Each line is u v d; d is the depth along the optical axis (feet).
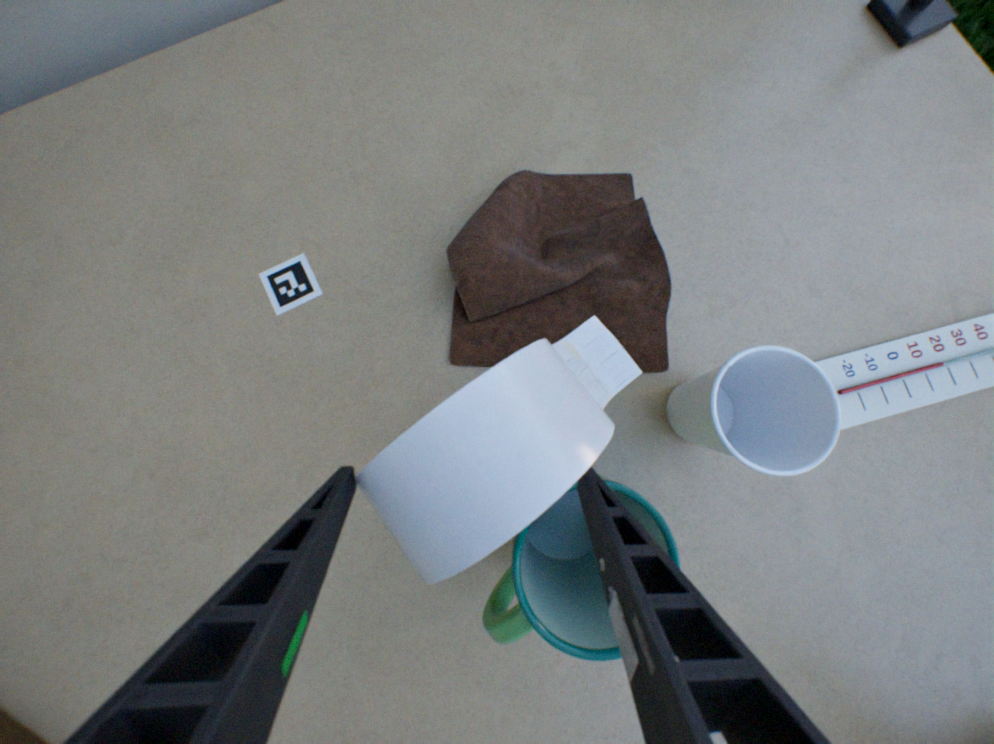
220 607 0.259
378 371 1.047
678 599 0.284
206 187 1.133
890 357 1.051
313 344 1.058
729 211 1.134
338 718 0.910
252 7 1.342
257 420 1.023
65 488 0.990
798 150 1.169
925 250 1.118
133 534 0.973
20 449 1.006
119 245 1.101
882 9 1.223
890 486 1.008
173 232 1.109
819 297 1.092
